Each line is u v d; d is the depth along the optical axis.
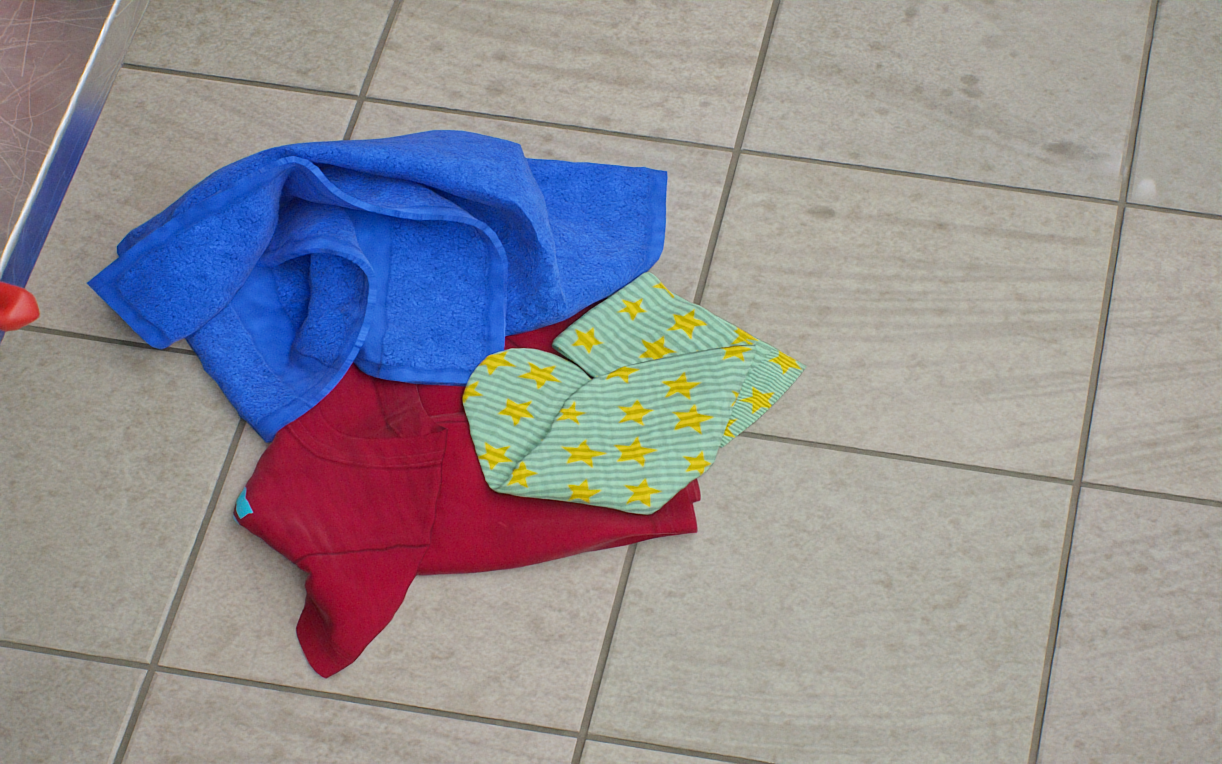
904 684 1.036
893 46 1.213
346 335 1.084
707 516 1.077
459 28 1.217
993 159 1.178
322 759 1.017
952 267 1.145
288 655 1.041
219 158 1.175
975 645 1.045
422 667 1.039
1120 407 1.107
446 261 1.116
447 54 1.209
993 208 1.163
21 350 1.119
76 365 1.115
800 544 1.070
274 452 1.076
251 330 1.117
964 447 1.096
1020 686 1.036
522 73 1.203
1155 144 1.183
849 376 1.114
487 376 1.094
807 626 1.050
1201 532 1.074
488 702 1.031
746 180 1.170
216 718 1.026
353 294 1.091
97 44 0.933
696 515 1.077
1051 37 1.217
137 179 1.169
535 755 1.018
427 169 1.090
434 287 1.116
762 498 1.082
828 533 1.073
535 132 1.184
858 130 1.186
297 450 1.077
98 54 0.932
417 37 1.214
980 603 1.056
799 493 1.083
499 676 1.037
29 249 0.905
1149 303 1.136
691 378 1.091
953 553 1.068
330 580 1.027
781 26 1.219
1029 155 1.179
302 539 1.040
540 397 1.087
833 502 1.081
